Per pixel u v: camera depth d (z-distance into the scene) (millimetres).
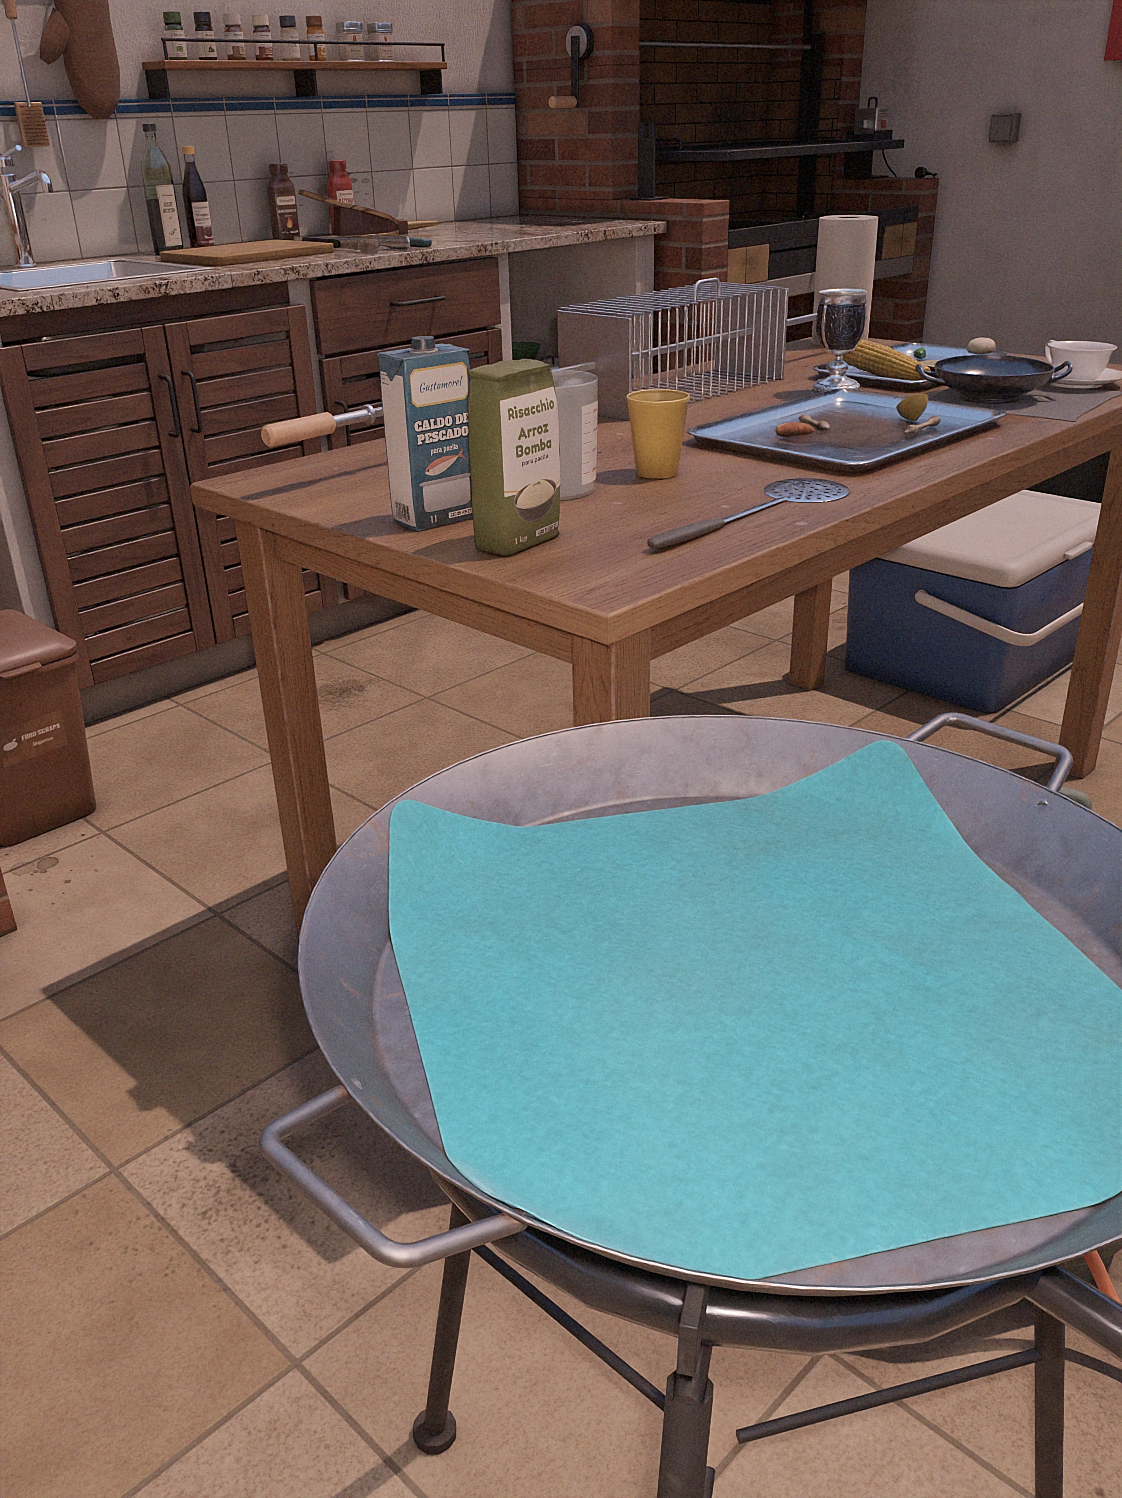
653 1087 619
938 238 4367
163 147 3041
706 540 1359
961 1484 1188
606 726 891
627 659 1255
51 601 2572
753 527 1396
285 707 1753
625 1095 614
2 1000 1888
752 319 2146
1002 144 4106
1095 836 766
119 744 2659
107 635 2685
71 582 2584
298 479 1637
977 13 4020
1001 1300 561
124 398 2550
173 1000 1877
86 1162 1588
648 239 3530
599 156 3619
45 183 2626
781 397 2016
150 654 2768
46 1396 1296
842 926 741
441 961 713
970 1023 663
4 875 2204
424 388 1352
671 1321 550
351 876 732
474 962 712
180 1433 1255
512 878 791
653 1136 589
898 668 2791
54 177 2882
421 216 3643
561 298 3767
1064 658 2867
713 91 4233
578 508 1482
